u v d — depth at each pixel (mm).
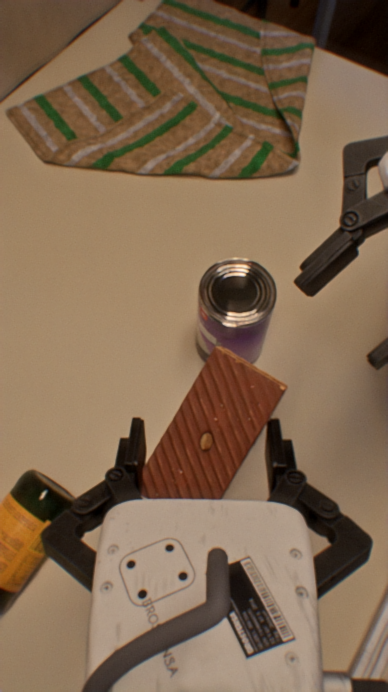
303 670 200
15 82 765
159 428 544
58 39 786
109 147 699
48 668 453
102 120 734
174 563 234
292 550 242
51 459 531
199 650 202
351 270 629
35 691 445
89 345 587
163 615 215
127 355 581
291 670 199
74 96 756
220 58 790
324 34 1088
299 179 691
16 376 571
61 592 478
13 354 582
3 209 671
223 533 247
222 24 824
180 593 222
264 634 208
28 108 745
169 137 715
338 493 515
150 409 554
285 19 2025
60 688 446
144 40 787
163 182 690
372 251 641
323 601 474
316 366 574
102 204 674
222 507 262
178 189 685
